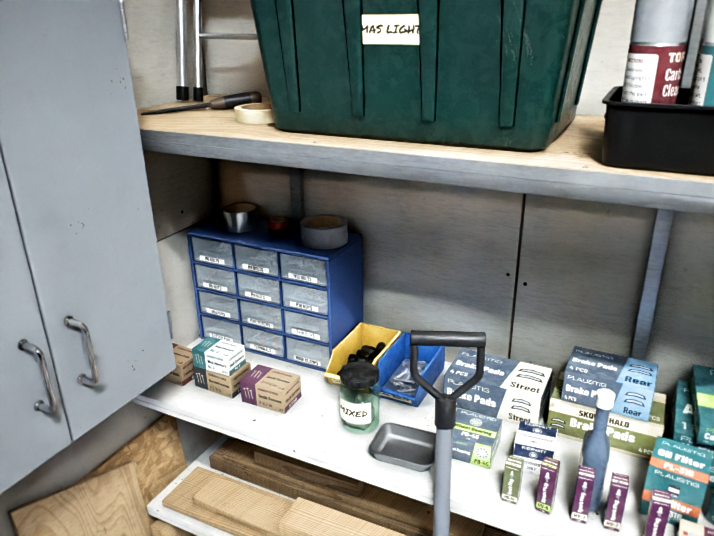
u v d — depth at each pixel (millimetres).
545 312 1378
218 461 1663
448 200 1386
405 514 1451
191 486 1600
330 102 992
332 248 1403
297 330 1472
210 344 1410
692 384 1205
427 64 888
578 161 841
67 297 986
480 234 1381
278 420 1313
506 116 871
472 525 1417
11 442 938
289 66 990
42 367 919
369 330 1545
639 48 753
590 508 1060
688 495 1002
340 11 916
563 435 1246
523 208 1328
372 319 1602
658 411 1194
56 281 962
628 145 784
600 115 1181
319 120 1017
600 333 1338
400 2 870
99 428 1441
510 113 866
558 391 1260
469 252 1409
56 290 965
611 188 787
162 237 1524
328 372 1420
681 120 746
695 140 748
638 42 754
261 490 1582
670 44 736
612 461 1180
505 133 888
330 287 1384
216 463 1670
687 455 1039
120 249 1068
